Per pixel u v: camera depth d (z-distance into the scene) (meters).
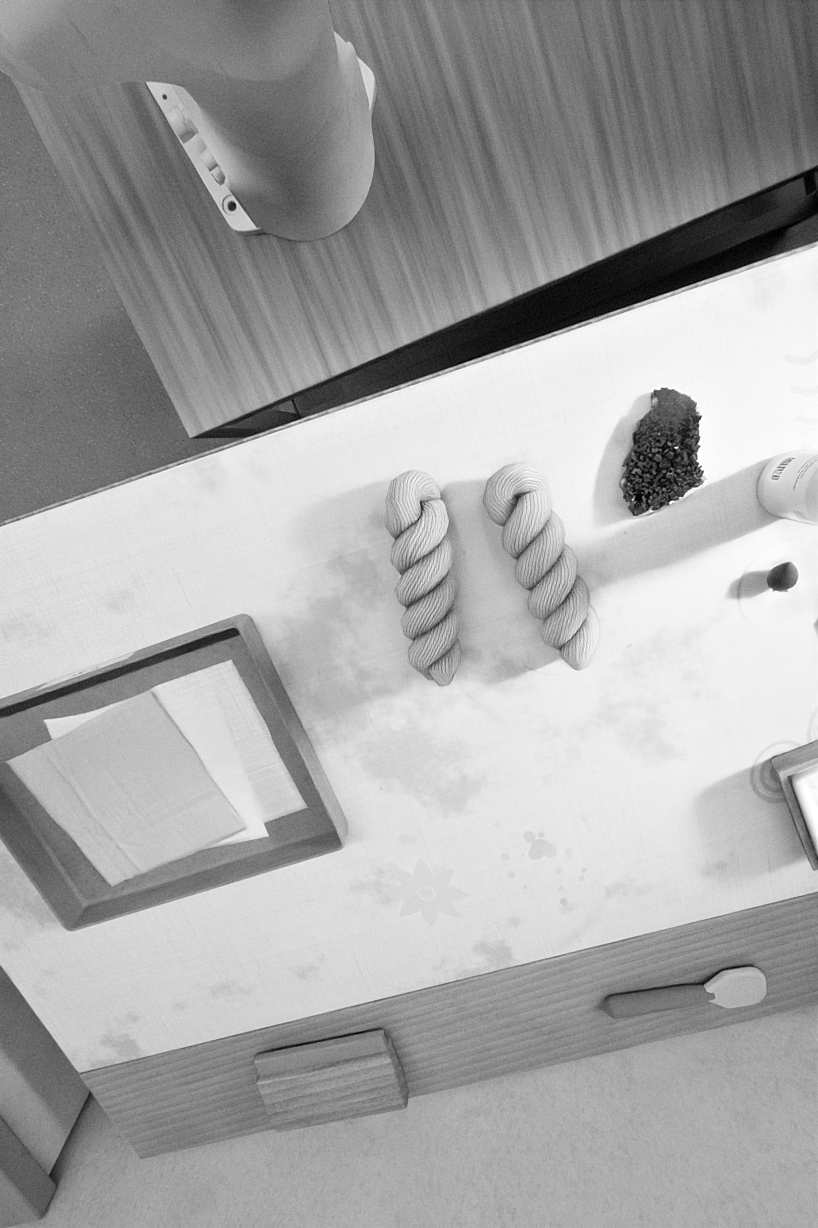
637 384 0.448
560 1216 0.563
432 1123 0.673
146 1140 0.721
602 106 0.541
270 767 0.547
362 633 0.511
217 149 0.474
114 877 0.585
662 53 0.529
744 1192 0.539
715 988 0.626
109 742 0.533
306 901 0.604
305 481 0.469
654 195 0.564
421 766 0.554
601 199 0.564
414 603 0.466
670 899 0.607
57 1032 0.660
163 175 0.555
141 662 0.514
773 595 0.503
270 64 0.339
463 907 0.608
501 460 0.465
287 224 0.547
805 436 0.461
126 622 0.506
